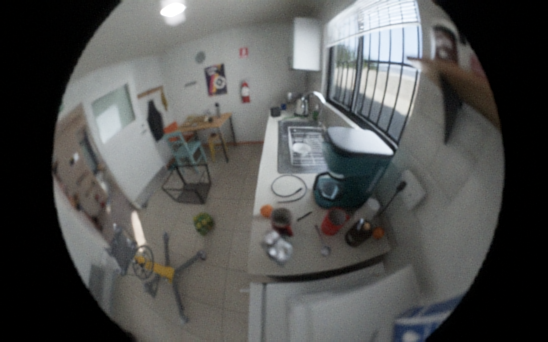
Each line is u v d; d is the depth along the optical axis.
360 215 0.462
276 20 1.173
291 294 0.316
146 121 1.475
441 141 0.167
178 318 0.374
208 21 0.834
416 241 0.232
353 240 0.374
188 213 1.440
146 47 0.640
